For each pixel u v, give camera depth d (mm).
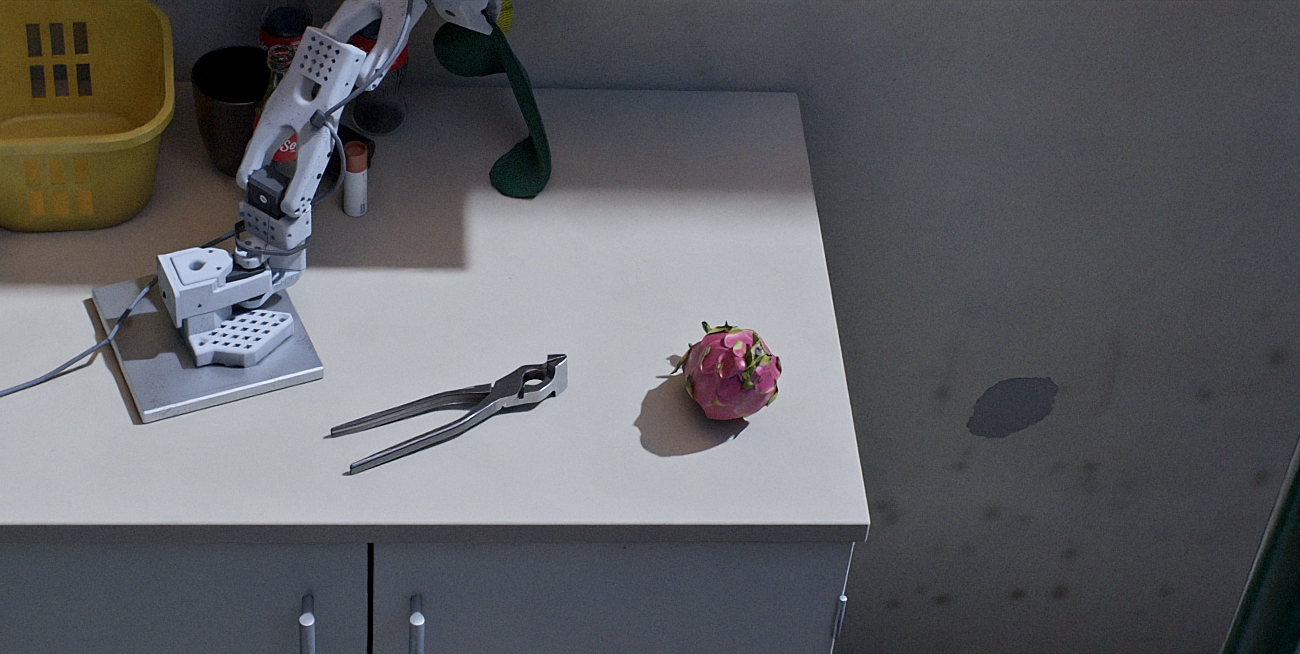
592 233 2267
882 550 2912
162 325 2127
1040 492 2862
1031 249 2603
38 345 2118
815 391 2152
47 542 2001
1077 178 2540
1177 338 2706
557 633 2141
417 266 2220
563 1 2344
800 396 2146
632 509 2043
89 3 2257
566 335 2175
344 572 2068
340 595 2088
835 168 2509
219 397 2080
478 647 2147
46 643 2104
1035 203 2559
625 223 2280
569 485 2055
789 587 2121
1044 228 2584
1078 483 2856
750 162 2352
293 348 2120
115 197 2191
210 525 2000
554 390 2117
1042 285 2639
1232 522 2921
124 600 2074
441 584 2087
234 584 2069
